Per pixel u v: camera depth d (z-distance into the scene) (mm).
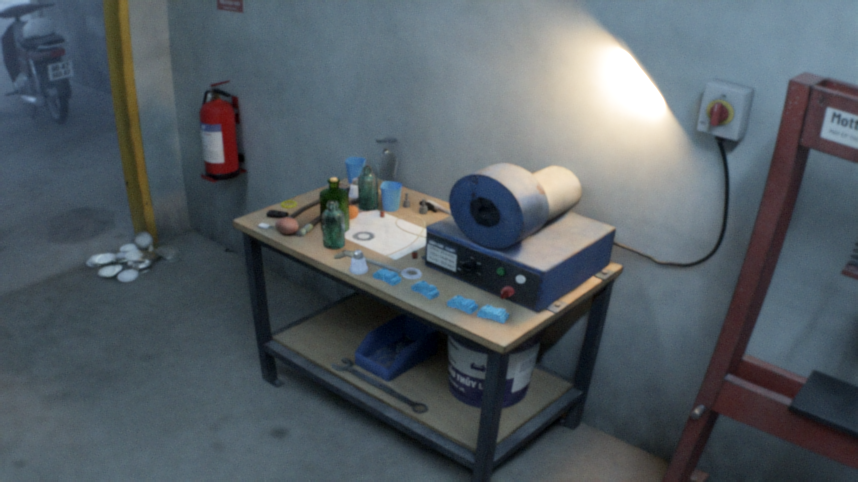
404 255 2266
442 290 2096
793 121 1366
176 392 2745
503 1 2131
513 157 2364
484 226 1992
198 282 3462
